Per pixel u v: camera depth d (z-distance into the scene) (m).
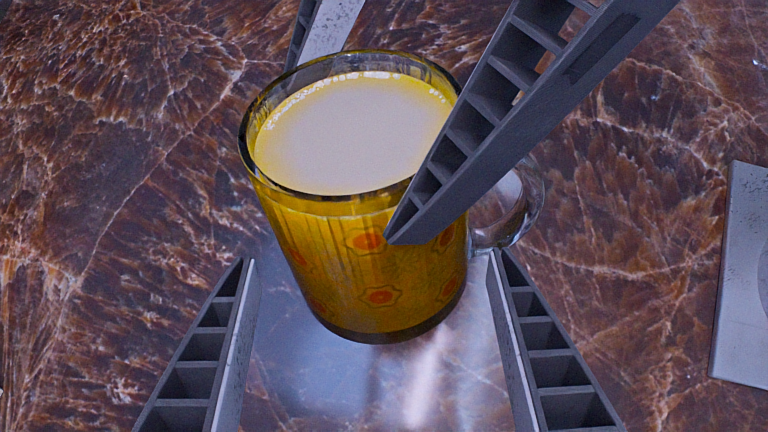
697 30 0.482
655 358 0.399
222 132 0.479
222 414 0.124
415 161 0.179
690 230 0.427
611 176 0.445
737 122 0.452
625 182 0.442
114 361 0.424
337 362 0.414
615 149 0.452
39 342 0.432
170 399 0.124
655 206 0.435
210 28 0.514
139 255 0.449
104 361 0.424
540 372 0.136
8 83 0.513
